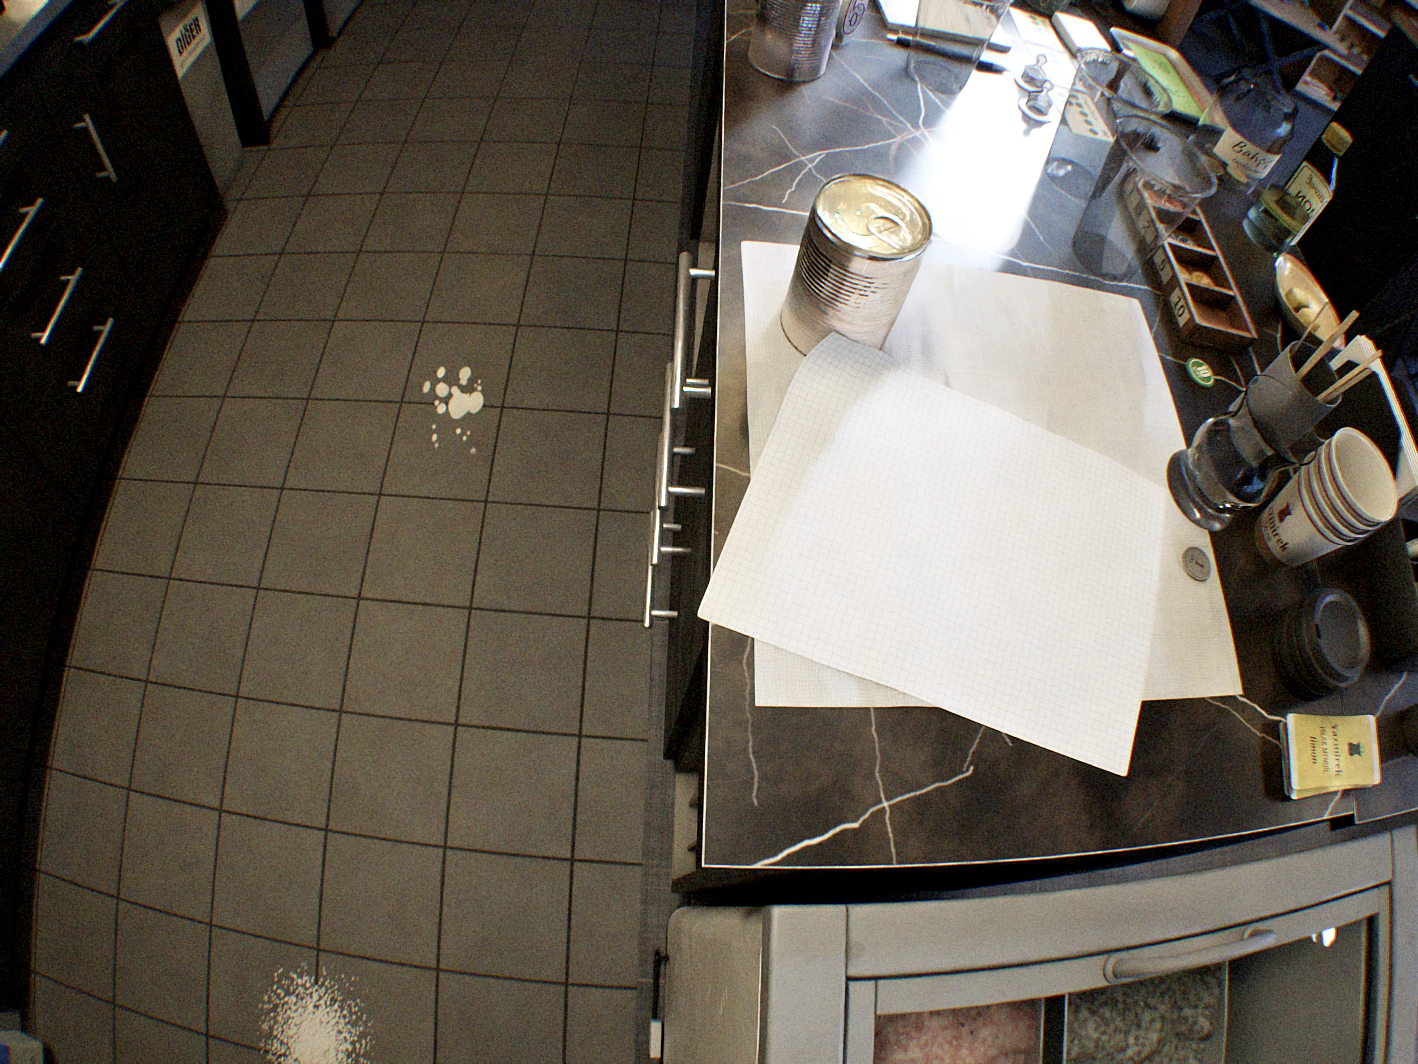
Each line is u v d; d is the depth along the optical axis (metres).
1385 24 2.247
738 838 0.414
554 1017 1.134
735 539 0.484
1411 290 1.672
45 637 1.153
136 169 1.256
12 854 0.986
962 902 0.428
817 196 0.460
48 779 1.154
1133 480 0.535
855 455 0.514
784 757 0.435
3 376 0.978
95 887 1.092
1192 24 2.826
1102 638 0.482
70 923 1.051
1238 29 2.769
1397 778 0.459
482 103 1.979
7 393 0.996
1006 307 0.590
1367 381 0.533
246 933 1.117
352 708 1.305
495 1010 1.127
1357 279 1.808
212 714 1.263
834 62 0.713
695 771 1.207
